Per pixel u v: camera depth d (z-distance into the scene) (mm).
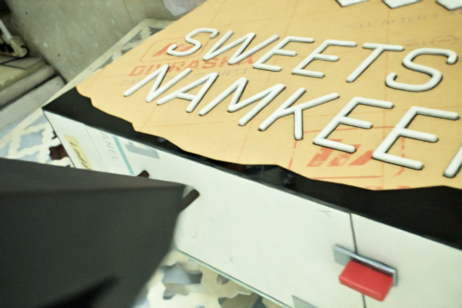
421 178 329
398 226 303
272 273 448
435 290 318
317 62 490
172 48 603
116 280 52
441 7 517
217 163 398
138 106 508
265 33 577
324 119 409
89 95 558
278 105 444
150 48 626
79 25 1939
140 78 562
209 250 507
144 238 57
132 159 492
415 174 333
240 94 476
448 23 487
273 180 364
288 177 363
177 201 65
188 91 508
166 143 441
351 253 347
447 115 370
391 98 410
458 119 369
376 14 543
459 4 505
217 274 809
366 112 403
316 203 343
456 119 369
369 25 526
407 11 530
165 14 1563
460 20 486
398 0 549
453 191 314
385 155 350
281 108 433
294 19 588
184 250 551
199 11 690
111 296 52
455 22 485
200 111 463
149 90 532
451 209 303
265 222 402
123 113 504
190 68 551
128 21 1714
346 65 471
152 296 823
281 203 370
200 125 450
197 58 568
